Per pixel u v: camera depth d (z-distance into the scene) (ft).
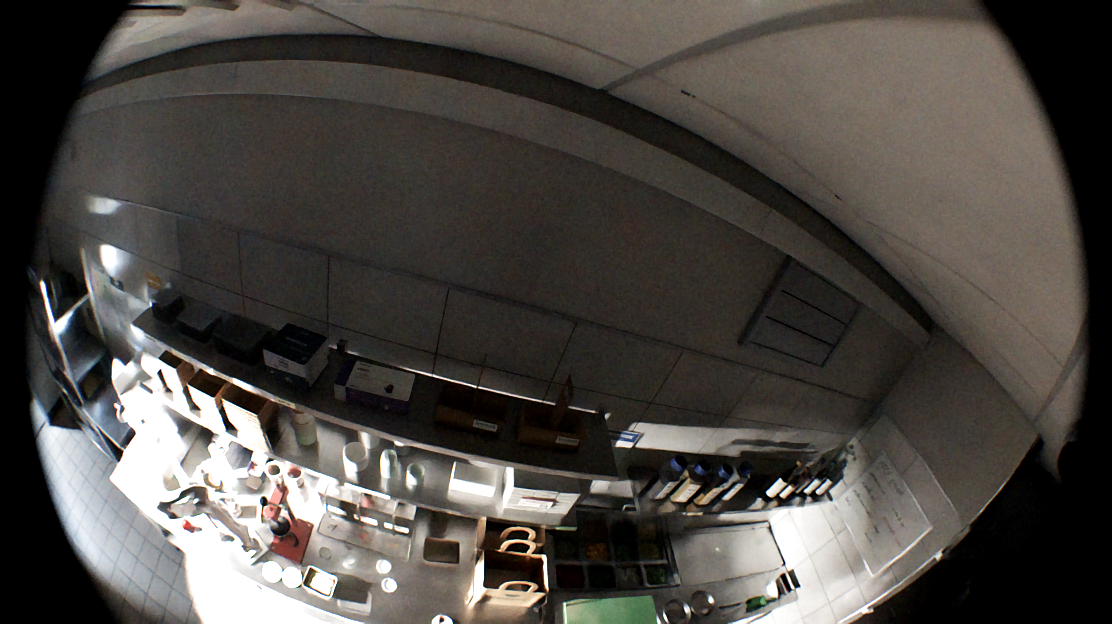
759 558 5.908
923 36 0.202
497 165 2.798
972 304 1.256
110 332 2.997
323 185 2.690
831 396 4.703
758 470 5.520
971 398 2.987
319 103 2.289
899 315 3.785
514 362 3.830
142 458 2.533
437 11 1.275
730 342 3.923
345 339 3.539
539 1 0.931
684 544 5.949
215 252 2.799
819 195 2.218
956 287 1.328
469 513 3.650
